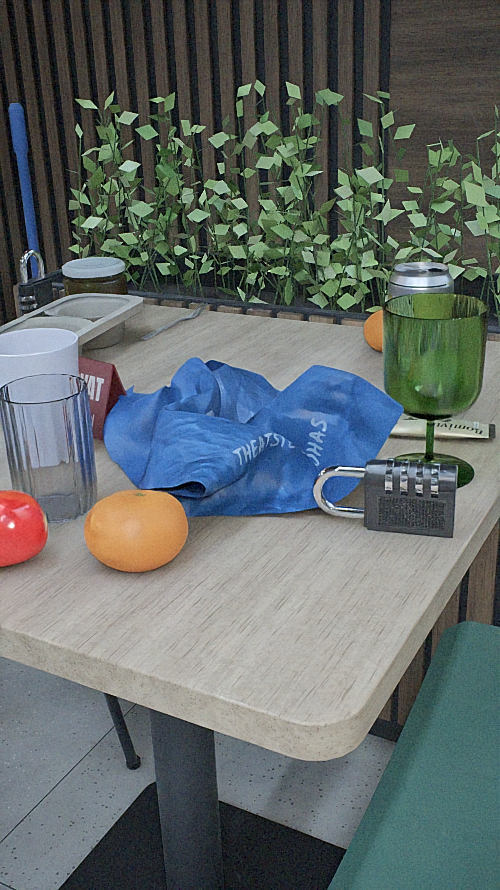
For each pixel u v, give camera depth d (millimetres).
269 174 2727
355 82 2521
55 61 2960
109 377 837
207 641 550
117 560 607
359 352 1057
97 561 643
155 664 531
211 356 1065
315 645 542
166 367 1034
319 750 487
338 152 2600
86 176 3066
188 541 664
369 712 503
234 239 1613
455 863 744
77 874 1285
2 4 2959
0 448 837
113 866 1295
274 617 571
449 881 727
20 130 1732
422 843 765
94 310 1162
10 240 3330
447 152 1328
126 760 1492
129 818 1375
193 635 556
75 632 564
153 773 1481
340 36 2479
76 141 3018
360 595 590
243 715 499
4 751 1542
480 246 2526
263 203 1430
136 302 1125
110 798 1435
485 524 688
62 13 2867
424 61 2419
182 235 1514
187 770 1042
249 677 517
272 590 599
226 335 1141
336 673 517
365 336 1048
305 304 1576
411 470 641
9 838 1369
